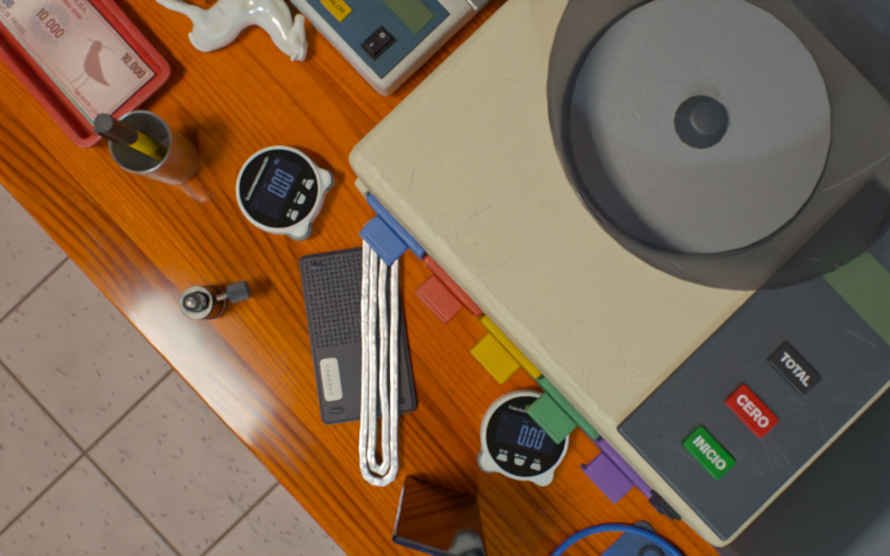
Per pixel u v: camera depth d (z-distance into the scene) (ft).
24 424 4.656
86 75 2.056
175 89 2.081
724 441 1.408
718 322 1.436
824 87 1.412
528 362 1.721
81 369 4.668
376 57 1.934
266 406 2.050
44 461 4.648
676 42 1.415
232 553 4.628
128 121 1.860
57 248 4.695
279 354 2.055
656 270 1.439
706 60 1.414
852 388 1.412
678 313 1.436
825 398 1.411
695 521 1.431
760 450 1.407
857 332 1.415
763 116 1.410
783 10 1.457
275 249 2.065
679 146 1.408
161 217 2.068
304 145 2.075
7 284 4.687
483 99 1.451
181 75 2.082
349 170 2.073
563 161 1.447
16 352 4.672
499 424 1.965
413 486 1.938
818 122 1.410
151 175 1.875
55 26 2.061
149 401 4.661
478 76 1.453
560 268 1.439
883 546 1.421
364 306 2.022
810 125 1.409
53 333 4.676
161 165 1.831
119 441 4.652
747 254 1.440
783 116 1.410
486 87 1.452
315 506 2.040
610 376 1.432
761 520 1.742
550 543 2.037
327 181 1.998
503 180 1.445
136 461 4.648
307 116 2.078
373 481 2.003
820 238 1.422
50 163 2.074
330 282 2.043
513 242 1.441
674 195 1.405
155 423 4.656
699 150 1.408
